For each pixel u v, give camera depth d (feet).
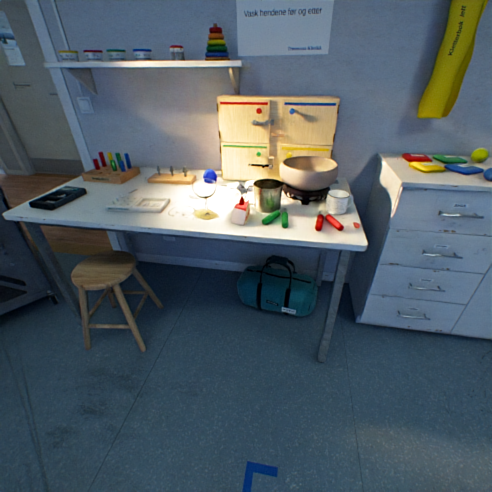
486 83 3.900
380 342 4.878
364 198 5.123
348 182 5.010
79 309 4.999
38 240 4.092
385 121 4.374
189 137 5.057
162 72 4.538
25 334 5.064
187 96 4.675
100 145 5.451
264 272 5.327
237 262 6.504
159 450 3.518
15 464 3.401
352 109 4.361
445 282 4.183
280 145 4.300
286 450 3.511
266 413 3.887
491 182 3.403
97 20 4.291
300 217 3.619
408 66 3.945
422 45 3.793
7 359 4.631
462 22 3.374
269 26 3.961
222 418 3.835
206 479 3.268
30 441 3.610
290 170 3.725
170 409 3.939
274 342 4.889
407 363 4.530
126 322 5.291
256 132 4.255
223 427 3.739
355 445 3.553
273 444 3.567
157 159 5.406
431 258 4.001
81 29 4.396
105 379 4.324
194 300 5.782
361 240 3.132
